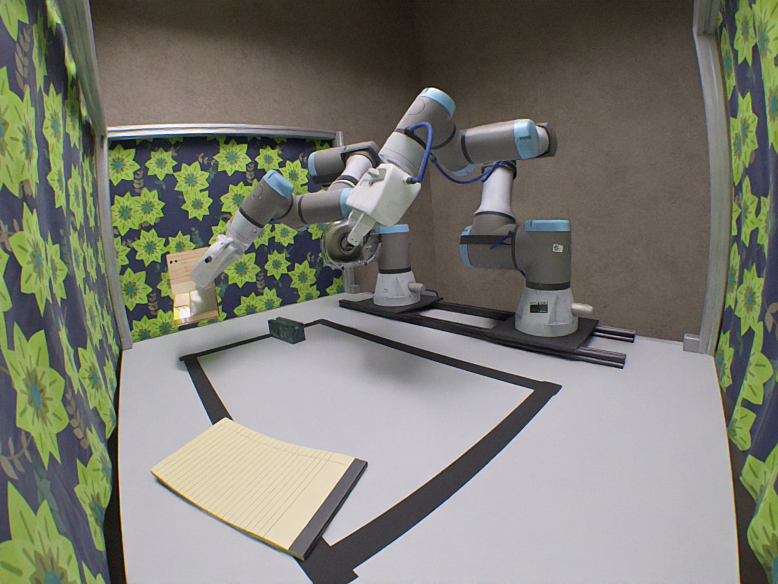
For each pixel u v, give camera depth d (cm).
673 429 27.1
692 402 30.5
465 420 37.9
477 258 63.8
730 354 30.4
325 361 59.8
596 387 39.9
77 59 29.7
